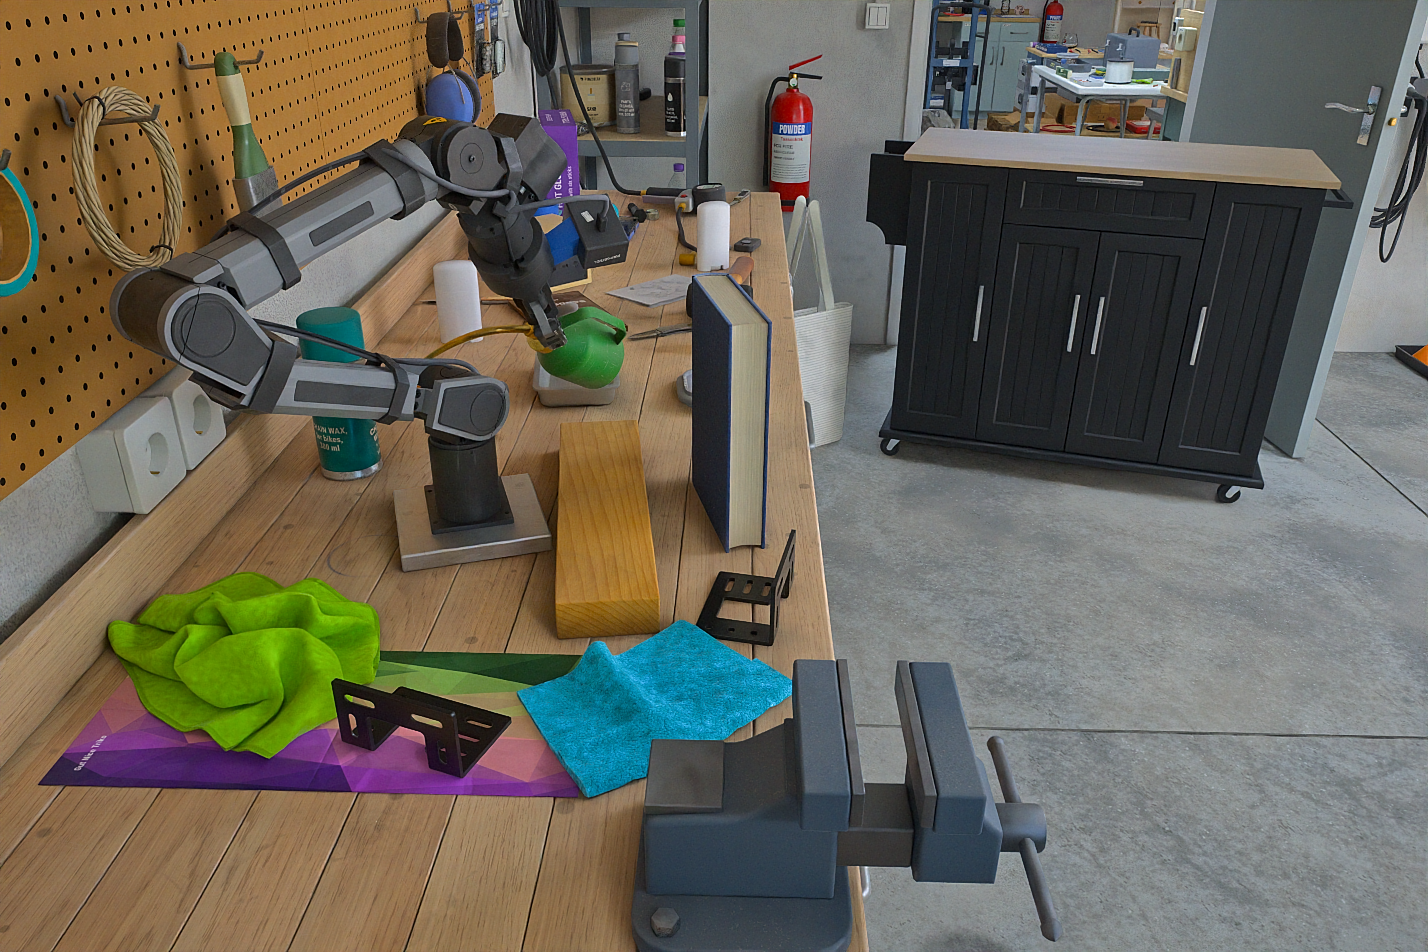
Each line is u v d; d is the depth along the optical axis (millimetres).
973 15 7368
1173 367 2964
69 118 884
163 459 1017
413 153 913
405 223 1868
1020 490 3169
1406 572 2782
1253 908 1822
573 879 706
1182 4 12889
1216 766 2130
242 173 1087
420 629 954
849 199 4021
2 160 699
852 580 2725
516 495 1140
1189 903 1830
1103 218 2855
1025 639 2505
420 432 1323
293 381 879
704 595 1007
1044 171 2850
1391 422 3631
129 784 779
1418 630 2551
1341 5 3061
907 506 3075
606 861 720
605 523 1048
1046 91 7866
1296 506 3095
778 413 1384
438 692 875
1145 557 2837
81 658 887
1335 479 3250
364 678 873
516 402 1409
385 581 1023
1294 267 2766
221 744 803
